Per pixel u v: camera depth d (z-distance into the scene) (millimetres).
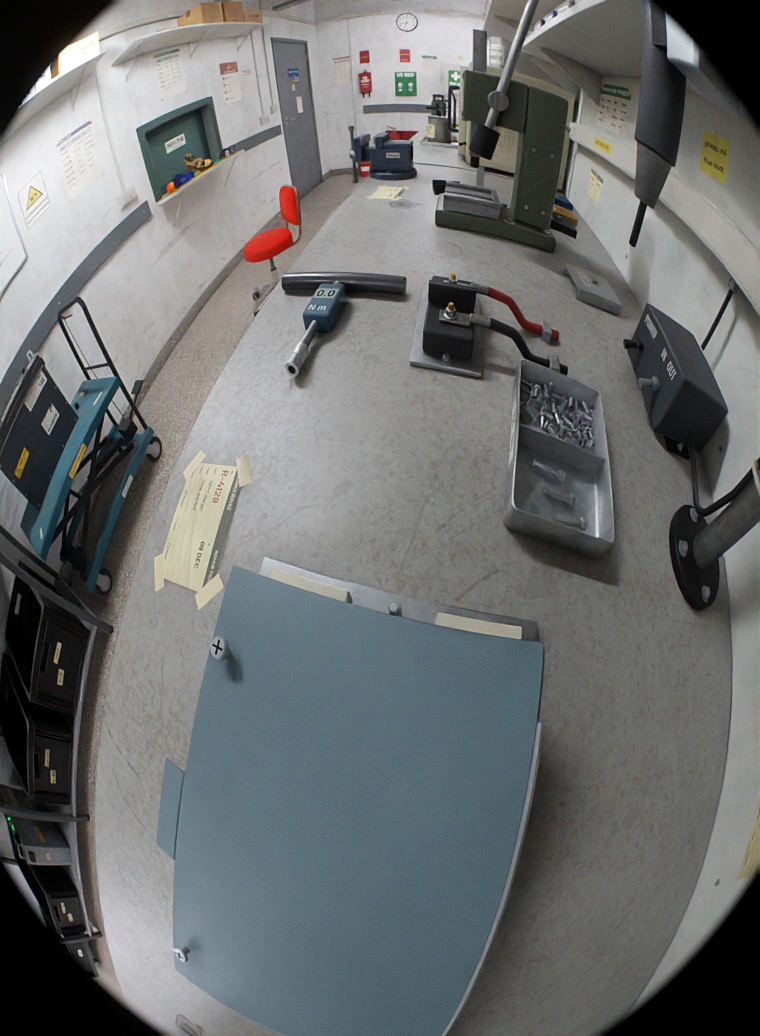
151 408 1672
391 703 117
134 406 1213
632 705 168
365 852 89
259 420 303
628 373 320
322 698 118
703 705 144
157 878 113
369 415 296
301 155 2856
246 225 2387
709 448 243
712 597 177
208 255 2030
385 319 361
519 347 305
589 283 388
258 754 107
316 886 81
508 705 112
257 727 112
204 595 228
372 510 255
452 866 84
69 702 723
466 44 1765
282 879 82
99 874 85
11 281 402
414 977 54
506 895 73
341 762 107
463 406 296
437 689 118
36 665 555
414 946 65
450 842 89
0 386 518
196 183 1575
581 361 326
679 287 273
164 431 1563
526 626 201
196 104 1122
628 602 204
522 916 109
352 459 276
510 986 69
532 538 237
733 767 85
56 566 1067
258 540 248
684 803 107
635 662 182
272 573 207
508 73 227
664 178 82
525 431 257
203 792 97
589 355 331
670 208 215
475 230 483
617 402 297
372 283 371
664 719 154
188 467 284
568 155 627
